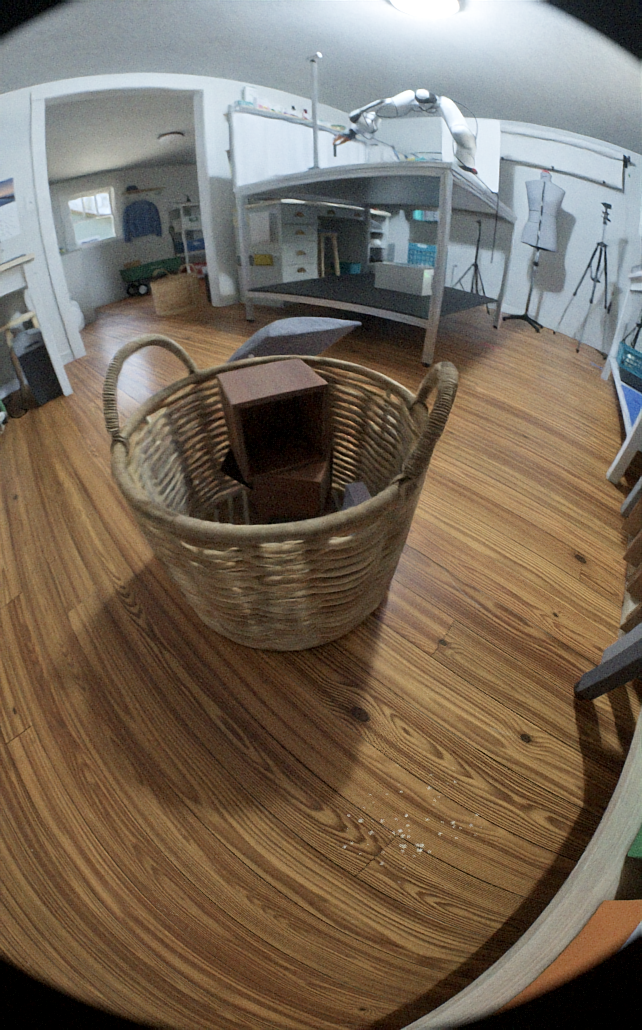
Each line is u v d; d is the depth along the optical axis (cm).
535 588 55.8
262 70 96.1
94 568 62.5
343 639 52.1
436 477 80.9
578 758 30.2
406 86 110.6
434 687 44.8
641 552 50.0
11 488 83.7
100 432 103.7
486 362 144.9
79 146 147.7
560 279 203.7
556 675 42.3
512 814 26.9
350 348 151.3
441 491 77.1
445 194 80.3
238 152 120.2
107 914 13.5
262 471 55.1
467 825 27.5
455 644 49.8
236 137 111.7
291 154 140.5
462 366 138.2
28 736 34.6
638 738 18.9
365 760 37.4
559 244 182.4
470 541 65.7
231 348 157.2
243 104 121.1
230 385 48.5
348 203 189.7
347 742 39.7
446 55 54.3
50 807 26.2
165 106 128.5
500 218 147.7
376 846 27.3
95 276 355.2
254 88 117.0
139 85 74.9
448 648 49.4
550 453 88.7
